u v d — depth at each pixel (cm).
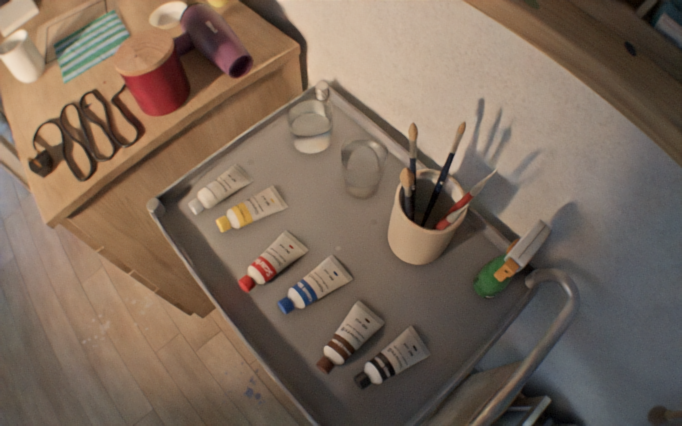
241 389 126.3
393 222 58.4
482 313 60.4
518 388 47.2
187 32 70.6
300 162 72.3
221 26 69.2
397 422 53.2
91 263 144.6
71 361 126.7
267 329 59.0
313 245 65.2
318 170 71.6
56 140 66.3
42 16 86.5
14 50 64.0
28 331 130.3
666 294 44.4
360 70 70.8
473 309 60.7
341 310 60.6
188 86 69.1
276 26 83.8
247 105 80.0
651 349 52.4
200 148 78.5
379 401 54.6
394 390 55.3
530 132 49.2
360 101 78.0
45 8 88.4
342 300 61.3
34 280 140.1
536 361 48.6
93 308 136.6
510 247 50.0
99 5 86.2
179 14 81.4
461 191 55.0
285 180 70.6
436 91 58.9
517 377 47.8
